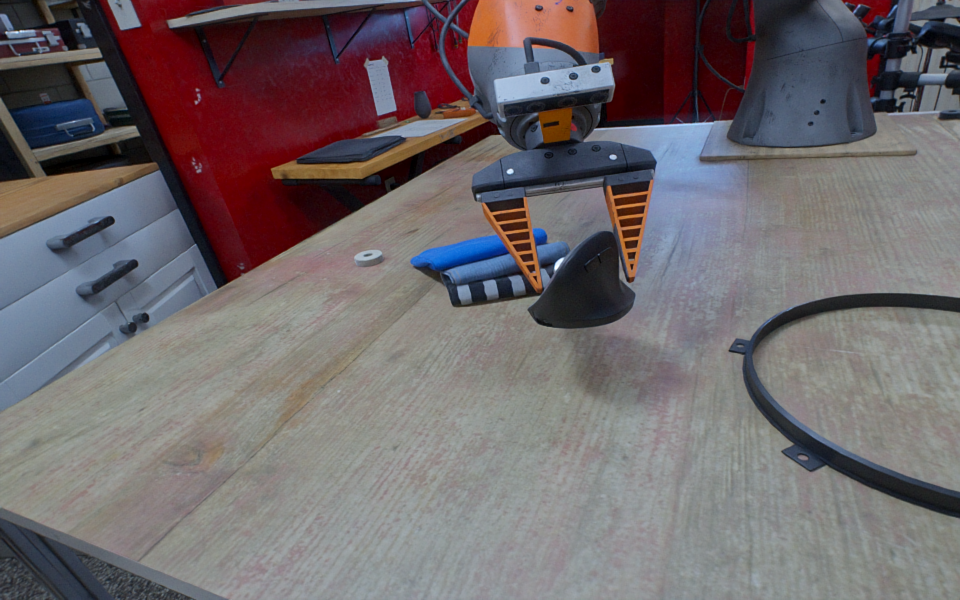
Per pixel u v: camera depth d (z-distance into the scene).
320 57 1.888
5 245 1.083
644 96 4.358
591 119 0.522
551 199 0.927
